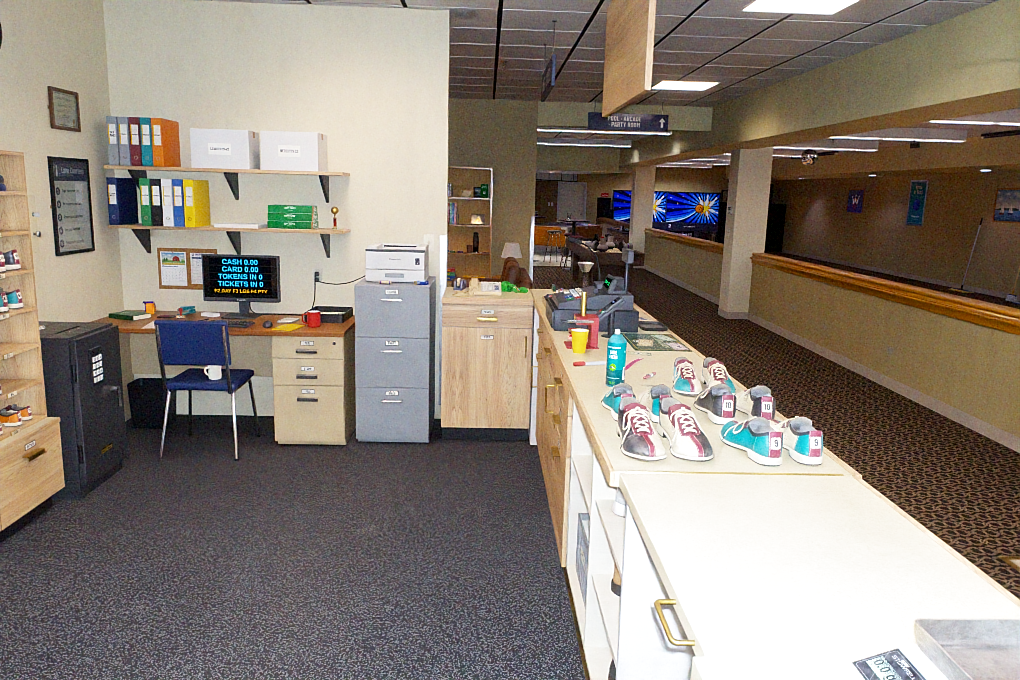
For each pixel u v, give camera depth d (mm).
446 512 3895
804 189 22328
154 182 4823
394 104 5072
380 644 2752
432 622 2902
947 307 5855
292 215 4942
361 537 3590
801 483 1811
